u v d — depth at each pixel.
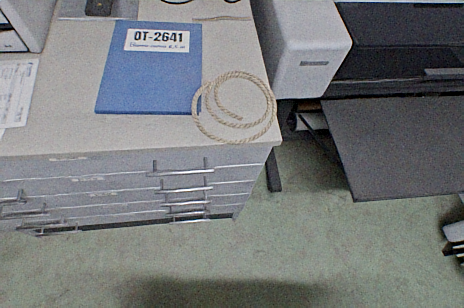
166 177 0.779
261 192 1.518
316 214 1.483
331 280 1.327
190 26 0.771
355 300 1.293
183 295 1.244
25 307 1.174
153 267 1.290
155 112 0.624
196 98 0.633
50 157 0.579
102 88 0.639
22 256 1.267
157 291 1.244
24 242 1.297
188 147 0.606
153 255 1.316
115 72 0.666
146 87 0.651
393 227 1.483
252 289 1.280
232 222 1.424
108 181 0.759
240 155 0.705
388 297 1.311
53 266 1.258
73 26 0.754
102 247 1.314
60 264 1.264
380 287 1.330
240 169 0.786
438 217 1.533
